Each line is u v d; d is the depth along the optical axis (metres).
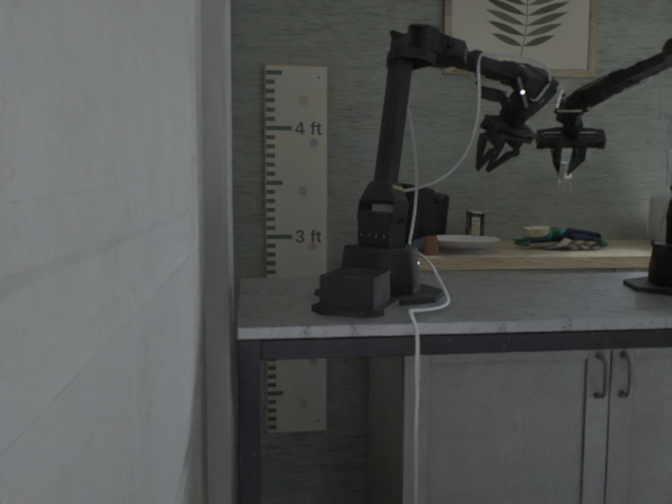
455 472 1.523
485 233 1.947
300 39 1.824
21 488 0.194
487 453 1.528
